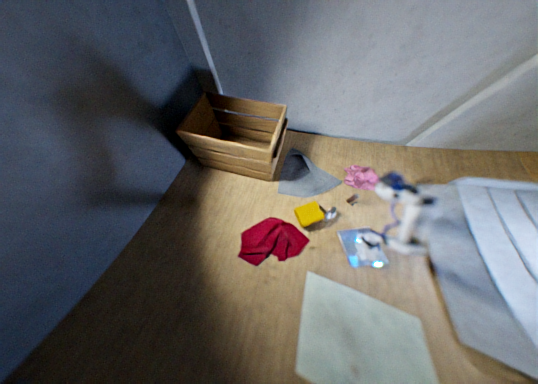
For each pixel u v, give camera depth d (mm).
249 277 643
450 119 777
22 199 470
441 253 657
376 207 763
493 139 832
